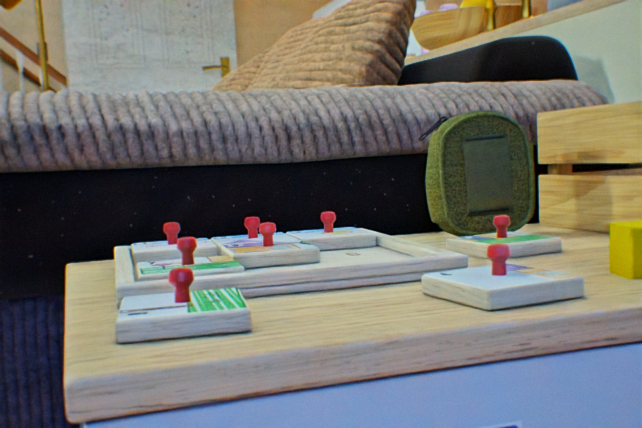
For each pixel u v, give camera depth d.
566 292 0.429
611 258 0.512
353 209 0.807
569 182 0.776
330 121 0.807
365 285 0.503
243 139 0.773
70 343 0.385
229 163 0.783
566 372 0.409
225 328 0.385
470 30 1.561
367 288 0.496
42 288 0.746
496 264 0.446
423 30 1.622
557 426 0.409
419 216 0.833
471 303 0.420
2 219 0.704
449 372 0.387
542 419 0.406
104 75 3.585
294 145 0.790
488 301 0.407
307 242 0.645
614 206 0.714
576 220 0.770
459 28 1.564
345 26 1.195
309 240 0.646
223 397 0.341
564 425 0.411
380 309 0.428
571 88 0.932
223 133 0.771
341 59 1.155
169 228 0.640
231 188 0.772
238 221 0.771
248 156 0.779
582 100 0.913
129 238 0.740
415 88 0.900
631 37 0.989
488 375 0.394
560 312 0.400
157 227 0.747
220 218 0.765
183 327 0.380
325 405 0.367
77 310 0.470
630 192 0.692
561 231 0.763
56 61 5.593
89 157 0.727
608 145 0.716
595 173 0.841
